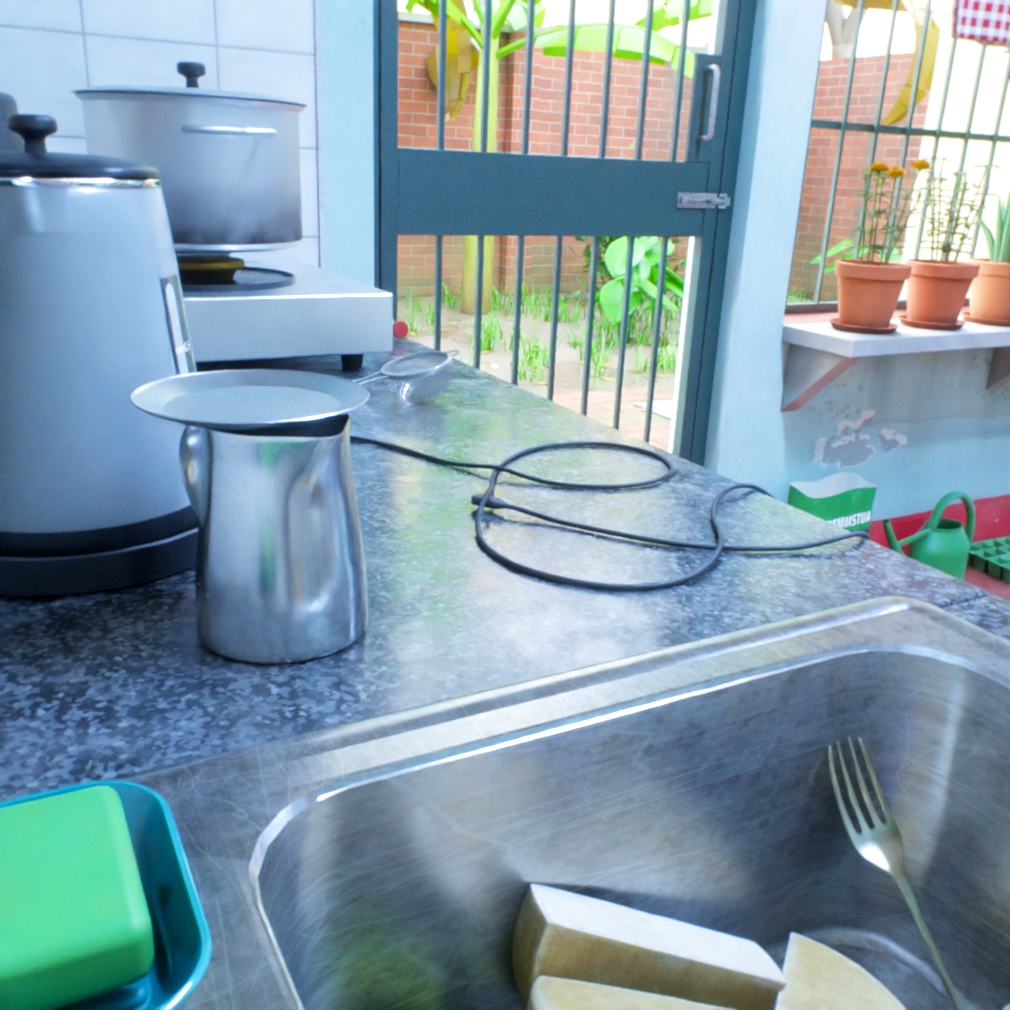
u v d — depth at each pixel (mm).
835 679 493
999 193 5130
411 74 7561
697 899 485
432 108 7724
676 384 2488
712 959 440
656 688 446
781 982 454
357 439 822
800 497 2395
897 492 2745
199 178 971
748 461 2429
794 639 499
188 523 563
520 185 1954
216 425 417
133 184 506
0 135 746
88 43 1483
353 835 377
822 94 8757
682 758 454
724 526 662
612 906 443
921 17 6955
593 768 429
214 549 448
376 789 377
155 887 297
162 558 537
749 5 2072
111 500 521
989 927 483
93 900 255
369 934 393
